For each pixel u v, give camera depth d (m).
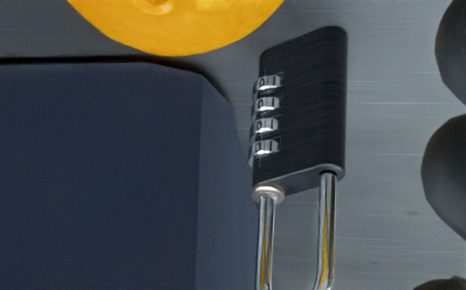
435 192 0.147
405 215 0.503
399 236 0.523
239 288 0.418
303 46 0.386
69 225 0.374
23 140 0.395
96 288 0.359
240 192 0.440
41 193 0.382
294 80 0.382
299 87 0.379
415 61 0.397
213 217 0.388
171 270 0.364
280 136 0.376
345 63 0.378
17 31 0.404
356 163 0.466
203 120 0.399
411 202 0.492
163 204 0.375
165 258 0.365
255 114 0.388
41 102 0.403
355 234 0.526
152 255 0.365
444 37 0.130
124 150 0.385
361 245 0.536
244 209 0.451
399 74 0.405
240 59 0.406
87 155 0.387
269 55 0.396
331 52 0.377
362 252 0.543
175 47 0.254
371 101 0.422
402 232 0.519
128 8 0.243
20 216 0.379
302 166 0.364
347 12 0.375
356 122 0.437
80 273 0.363
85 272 0.363
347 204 0.499
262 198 0.374
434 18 0.374
